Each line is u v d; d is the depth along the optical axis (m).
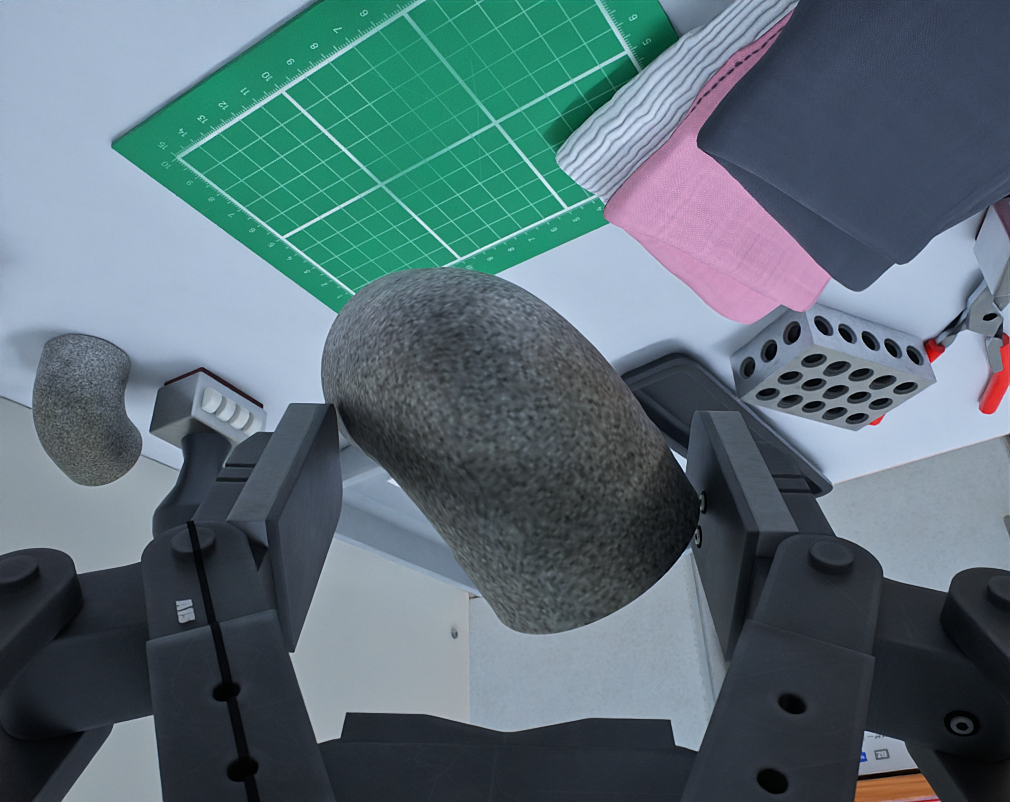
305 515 0.124
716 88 0.263
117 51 0.268
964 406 0.472
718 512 0.124
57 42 0.265
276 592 0.114
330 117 0.289
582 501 0.117
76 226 0.332
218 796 0.066
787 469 0.130
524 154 0.306
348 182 0.314
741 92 0.249
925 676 0.097
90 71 0.274
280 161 0.305
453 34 0.264
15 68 0.272
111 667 0.099
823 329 0.387
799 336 0.381
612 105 0.279
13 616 0.091
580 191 0.322
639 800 0.073
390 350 0.125
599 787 0.074
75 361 0.382
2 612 0.092
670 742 0.080
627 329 0.401
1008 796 0.096
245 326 0.389
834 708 0.075
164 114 0.286
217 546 0.103
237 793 0.066
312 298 0.374
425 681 0.615
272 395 0.439
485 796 0.073
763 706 0.075
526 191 0.321
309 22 0.259
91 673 0.098
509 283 0.134
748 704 0.075
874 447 0.509
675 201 0.285
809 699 0.076
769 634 0.083
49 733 0.100
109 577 0.105
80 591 0.100
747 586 0.113
